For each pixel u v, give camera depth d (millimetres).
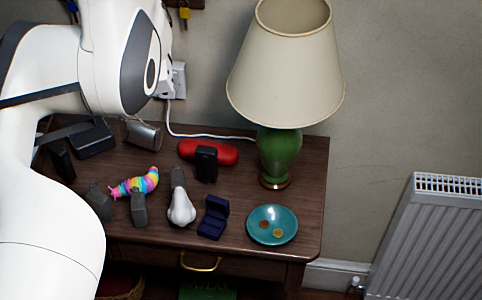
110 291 1887
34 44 570
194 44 1254
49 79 575
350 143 1432
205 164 1258
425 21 1107
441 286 1728
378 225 1709
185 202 1208
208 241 1243
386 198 1593
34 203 477
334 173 1541
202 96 1384
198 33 1227
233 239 1242
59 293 457
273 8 1011
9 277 446
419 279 1725
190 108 1426
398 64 1203
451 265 1628
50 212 473
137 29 564
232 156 1322
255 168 1346
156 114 1467
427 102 1276
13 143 550
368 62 1213
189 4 1151
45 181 498
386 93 1275
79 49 560
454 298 1778
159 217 1285
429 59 1179
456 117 1299
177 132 1424
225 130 1418
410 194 1405
